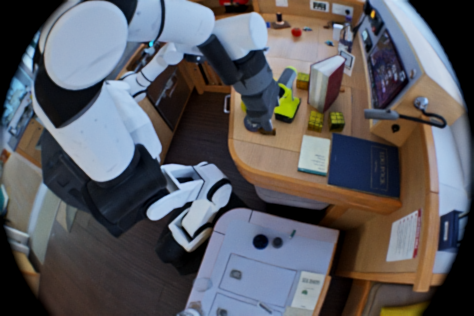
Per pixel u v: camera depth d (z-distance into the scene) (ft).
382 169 2.159
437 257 1.079
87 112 0.569
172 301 4.293
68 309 4.381
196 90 7.069
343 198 2.259
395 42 1.770
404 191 1.926
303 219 4.617
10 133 4.171
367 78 2.592
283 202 3.475
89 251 5.245
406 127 1.885
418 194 1.566
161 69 2.481
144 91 2.700
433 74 1.204
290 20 3.960
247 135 2.787
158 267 4.735
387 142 2.337
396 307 2.035
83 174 1.311
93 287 4.694
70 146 0.614
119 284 4.657
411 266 1.290
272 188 2.727
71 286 4.777
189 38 0.789
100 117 0.637
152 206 2.327
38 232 6.047
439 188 1.259
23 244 5.660
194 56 2.327
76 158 0.687
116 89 1.634
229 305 3.005
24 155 4.450
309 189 2.354
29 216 6.594
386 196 2.059
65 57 0.341
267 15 4.212
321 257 3.067
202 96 6.870
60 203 6.352
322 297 2.824
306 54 3.307
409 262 1.355
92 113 0.593
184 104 6.469
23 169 8.440
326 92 2.302
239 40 0.953
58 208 6.275
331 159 2.360
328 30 3.592
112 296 4.513
